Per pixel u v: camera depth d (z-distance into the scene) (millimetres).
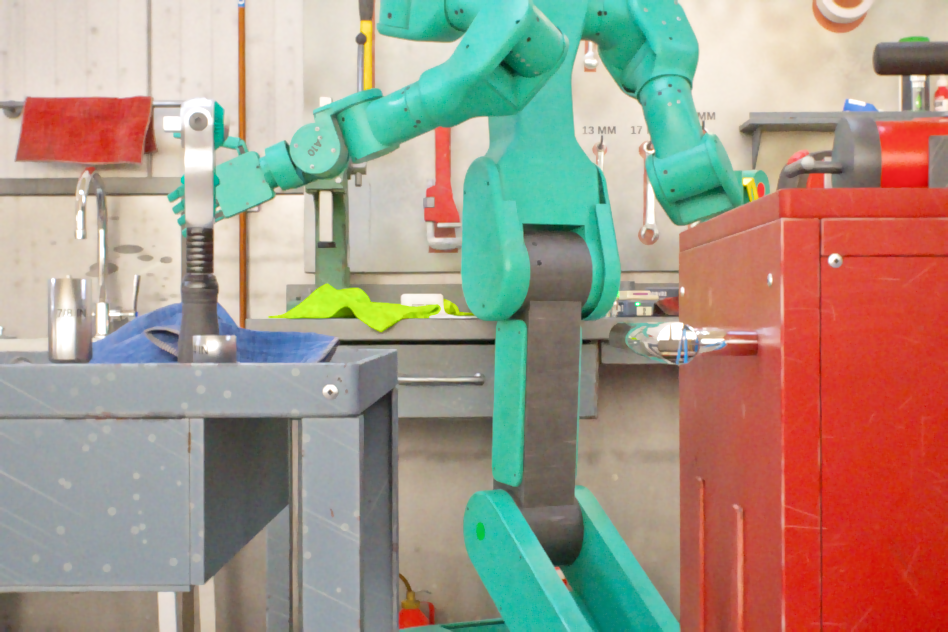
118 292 3508
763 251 933
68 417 1001
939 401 879
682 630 1322
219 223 3507
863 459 880
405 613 3341
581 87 3467
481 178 2563
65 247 3509
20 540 1005
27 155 3412
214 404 998
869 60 3462
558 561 2615
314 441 997
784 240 880
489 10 2309
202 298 1074
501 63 2363
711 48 3465
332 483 997
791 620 880
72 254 3509
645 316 3136
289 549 2915
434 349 2898
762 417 939
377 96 2419
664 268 3466
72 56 3509
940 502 879
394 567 1413
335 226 3278
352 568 997
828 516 880
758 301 951
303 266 3505
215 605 3364
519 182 2556
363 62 3301
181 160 3507
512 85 2371
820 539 880
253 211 3496
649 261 3466
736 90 3464
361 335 2873
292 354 1234
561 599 2410
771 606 912
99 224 3441
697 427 1225
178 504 1004
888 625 880
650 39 2656
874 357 880
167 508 1004
